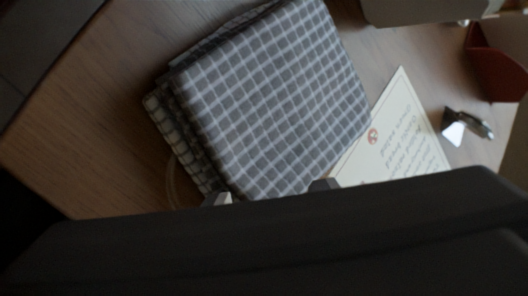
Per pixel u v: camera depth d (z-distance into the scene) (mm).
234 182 351
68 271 66
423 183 81
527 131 1232
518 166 1401
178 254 67
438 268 56
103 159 346
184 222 80
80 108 331
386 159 566
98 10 339
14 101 938
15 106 940
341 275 59
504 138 820
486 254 56
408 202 74
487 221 64
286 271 63
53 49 989
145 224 82
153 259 67
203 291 60
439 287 52
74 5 1011
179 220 82
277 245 66
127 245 73
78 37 327
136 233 78
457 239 63
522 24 643
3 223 785
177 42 380
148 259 67
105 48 340
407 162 596
